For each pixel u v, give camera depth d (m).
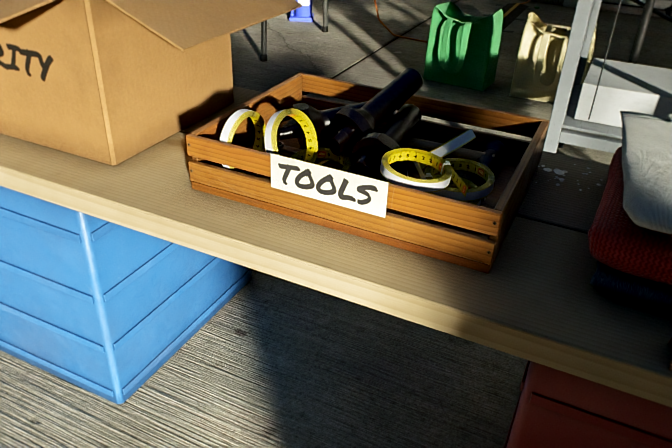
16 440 0.978
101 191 0.799
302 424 1.026
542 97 2.413
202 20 0.786
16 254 0.966
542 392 0.638
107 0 0.734
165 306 1.081
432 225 0.678
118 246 0.933
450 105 0.909
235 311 1.268
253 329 1.223
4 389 1.067
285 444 0.991
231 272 1.270
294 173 0.724
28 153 0.887
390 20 3.491
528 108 2.353
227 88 1.059
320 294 1.327
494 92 2.497
